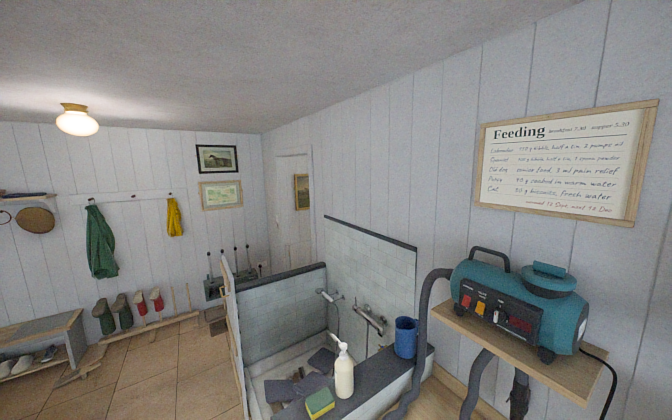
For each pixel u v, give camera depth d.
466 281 0.748
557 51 0.674
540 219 0.750
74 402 1.969
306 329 2.014
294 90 1.338
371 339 1.583
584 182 0.651
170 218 2.744
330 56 0.918
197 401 1.962
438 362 1.151
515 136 0.774
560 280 0.605
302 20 0.684
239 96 1.440
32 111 1.745
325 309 2.099
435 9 0.644
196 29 0.722
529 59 0.729
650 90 0.549
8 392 2.065
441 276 0.916
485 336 0.716
